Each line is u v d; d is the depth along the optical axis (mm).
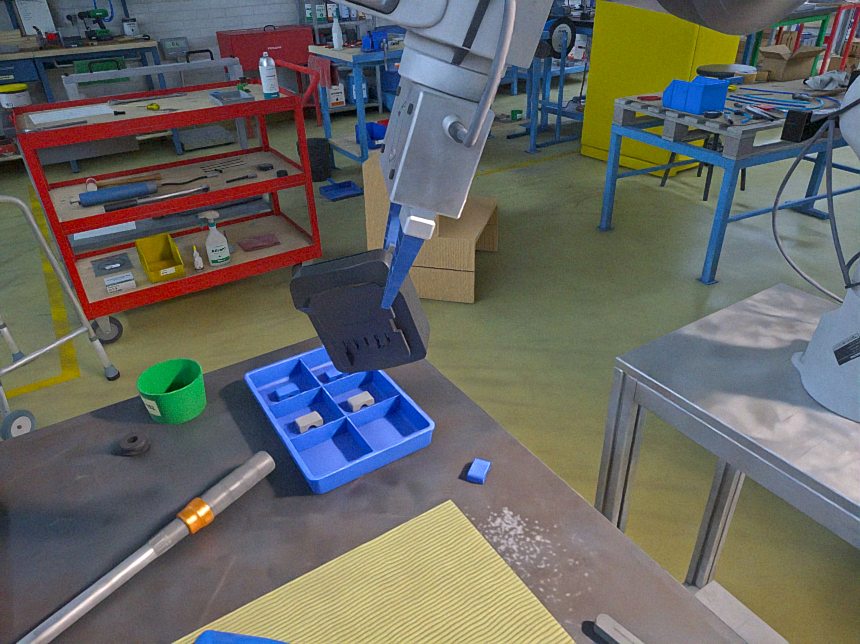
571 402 2177
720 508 1240
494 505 625
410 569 559
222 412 773
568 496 632
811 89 3125
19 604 550
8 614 542
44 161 2900
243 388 815
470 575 551
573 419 2097
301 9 5909
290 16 5883
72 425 763
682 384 800
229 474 638
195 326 2740
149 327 2748
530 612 519
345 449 701
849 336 717
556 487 643
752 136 2573
